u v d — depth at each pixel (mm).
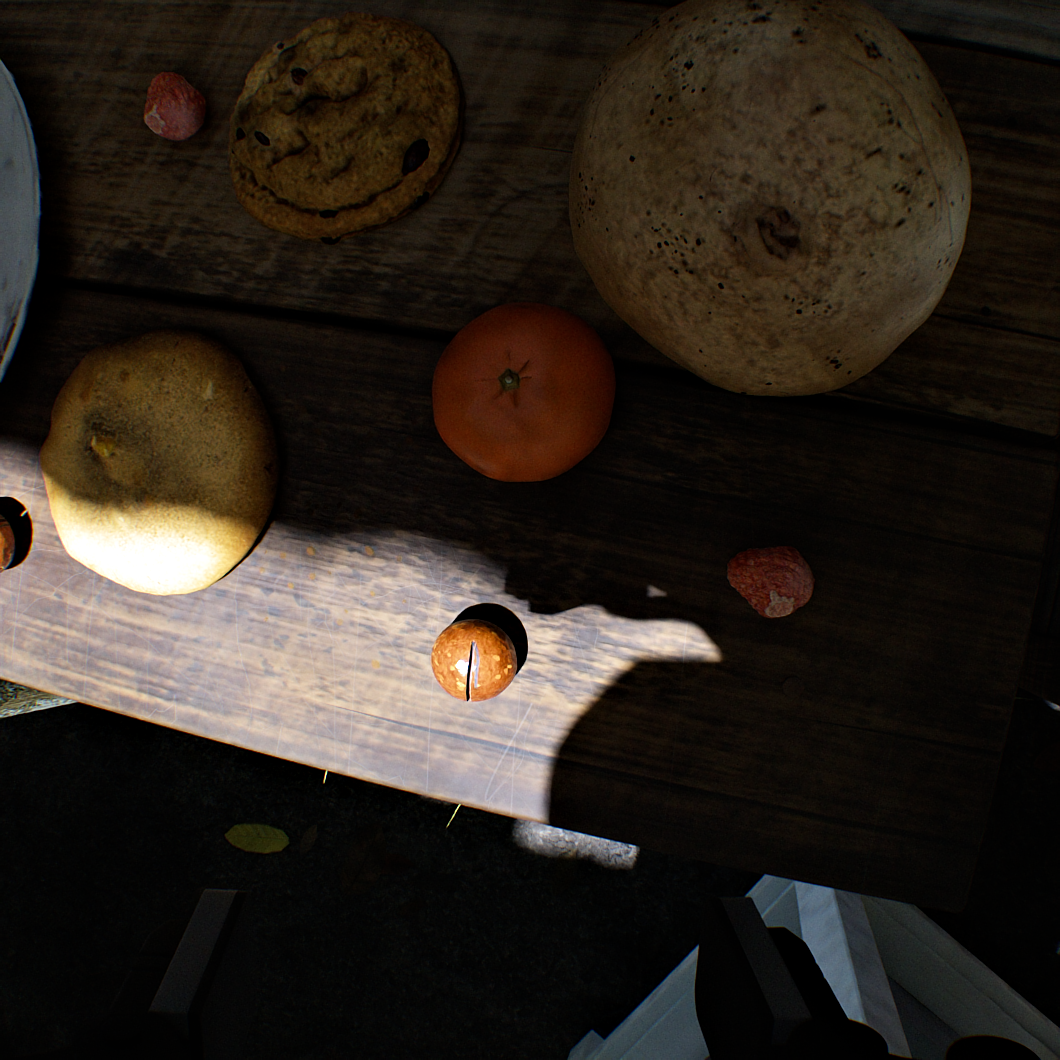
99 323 374
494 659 323
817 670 327
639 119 261
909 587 322
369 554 353
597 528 340
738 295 260
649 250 268
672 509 336
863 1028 131
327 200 345
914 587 322
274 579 359
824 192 245
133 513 355
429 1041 1233
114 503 356
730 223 252
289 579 358
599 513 340
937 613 321
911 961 990
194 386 352
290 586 357
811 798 327
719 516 333
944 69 322
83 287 395
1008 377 318
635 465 338
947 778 319
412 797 1240
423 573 350
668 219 259
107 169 375
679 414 336
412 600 351
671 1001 1044
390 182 345
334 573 356
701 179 252
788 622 329
